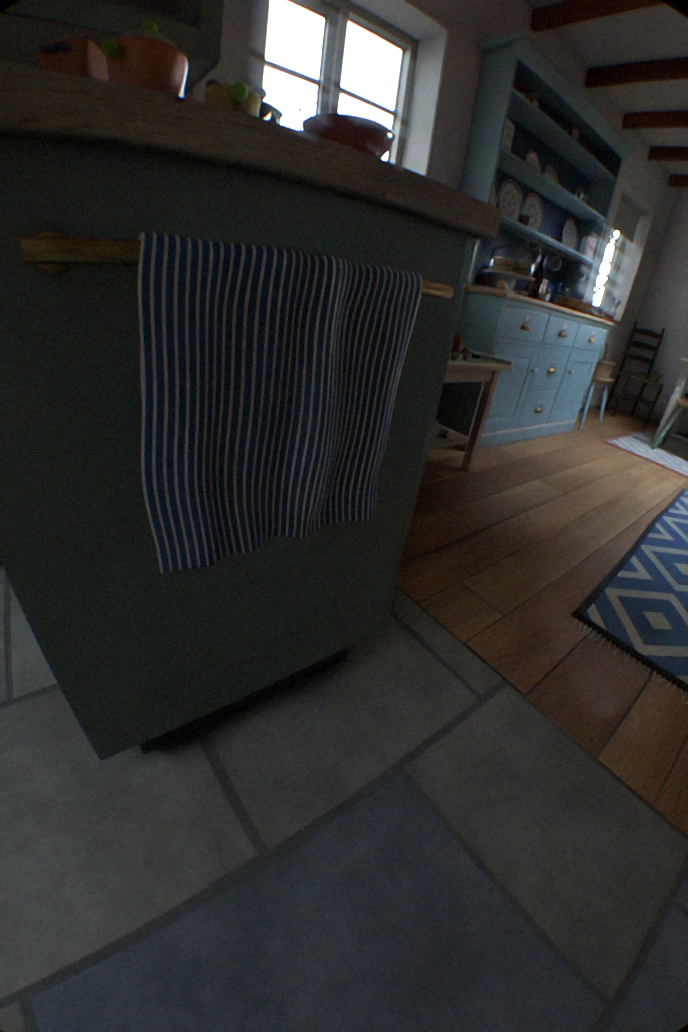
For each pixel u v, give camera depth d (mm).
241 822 617
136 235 289
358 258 415
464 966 464
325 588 679
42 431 320
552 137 1911
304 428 404
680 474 2576
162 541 380
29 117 197
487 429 2329
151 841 566
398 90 1658
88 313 298
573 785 717
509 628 1095
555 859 598
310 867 569
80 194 252
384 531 699
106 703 512
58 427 326
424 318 513
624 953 468
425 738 791
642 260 3445
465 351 1832
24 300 266
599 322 2514
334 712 821
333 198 364
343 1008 415
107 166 252
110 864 525
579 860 595
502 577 1299
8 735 661
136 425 368
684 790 704
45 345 290
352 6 1302
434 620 1098
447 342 561
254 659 660
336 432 436
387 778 714
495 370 1759
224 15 1002
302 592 647
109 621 454
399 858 593
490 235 481
